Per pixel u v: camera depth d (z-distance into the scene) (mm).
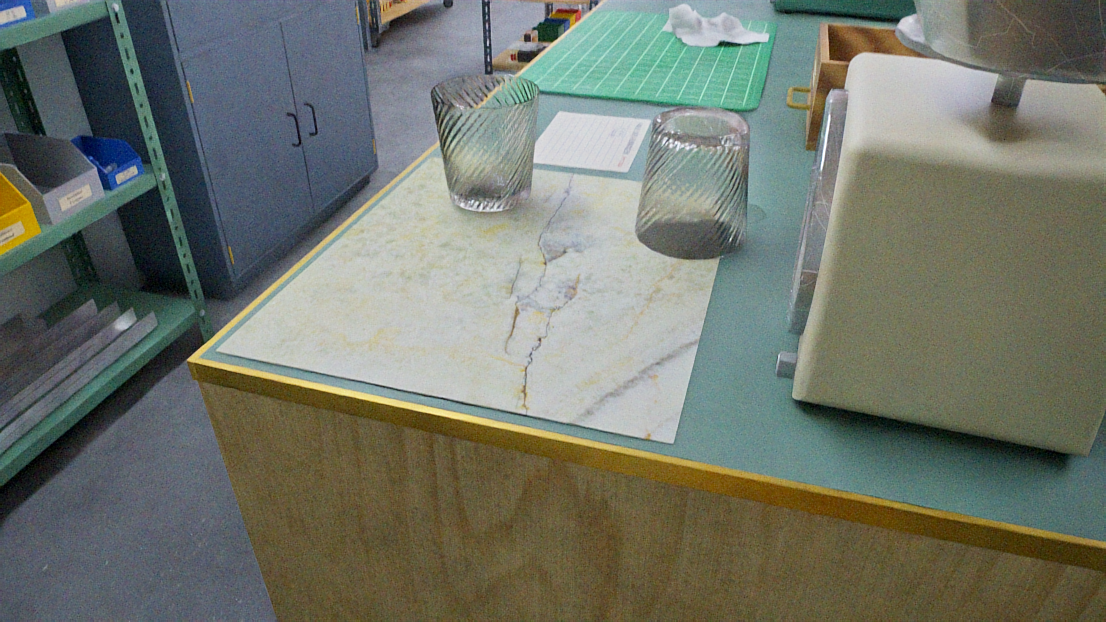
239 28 2021
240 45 2023
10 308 1864
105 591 1387
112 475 1634
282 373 477
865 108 390
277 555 582
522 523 476
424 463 473
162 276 2240
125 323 1859
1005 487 394
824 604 437
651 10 1312
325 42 2396
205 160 1972
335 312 531
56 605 1360
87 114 1980
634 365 480
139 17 1774
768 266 585
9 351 1802
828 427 434
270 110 2191
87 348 1757
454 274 573
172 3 1771
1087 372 374
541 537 478
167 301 1991
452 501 485
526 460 445
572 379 469
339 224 2614
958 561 391
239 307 2186
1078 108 393
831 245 386
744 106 883
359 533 534
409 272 576
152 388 1881
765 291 555
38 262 1922
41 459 1672
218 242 2083
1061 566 374
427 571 534
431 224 641
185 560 1449
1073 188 332
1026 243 351
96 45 1854
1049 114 384
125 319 1857
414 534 515
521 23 5002
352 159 2670
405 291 553
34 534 1496
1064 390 382
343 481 507
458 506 486
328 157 2522
